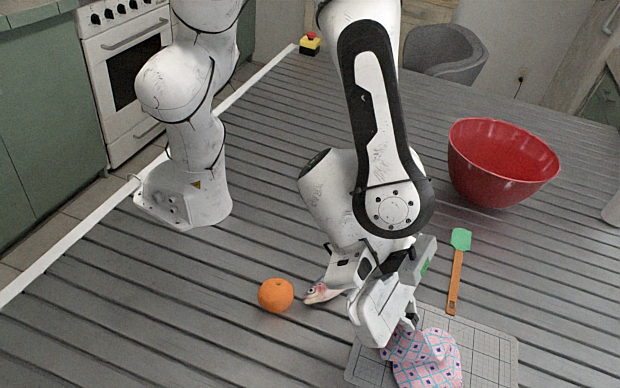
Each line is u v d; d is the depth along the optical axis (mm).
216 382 685
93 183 2126
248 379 695
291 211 1007
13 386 644
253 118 1298
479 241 1023
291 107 1379
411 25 2509
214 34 697
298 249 919
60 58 1638
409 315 690
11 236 1687
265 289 774
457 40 2125
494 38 2729
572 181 1262
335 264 621
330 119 1353
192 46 715
